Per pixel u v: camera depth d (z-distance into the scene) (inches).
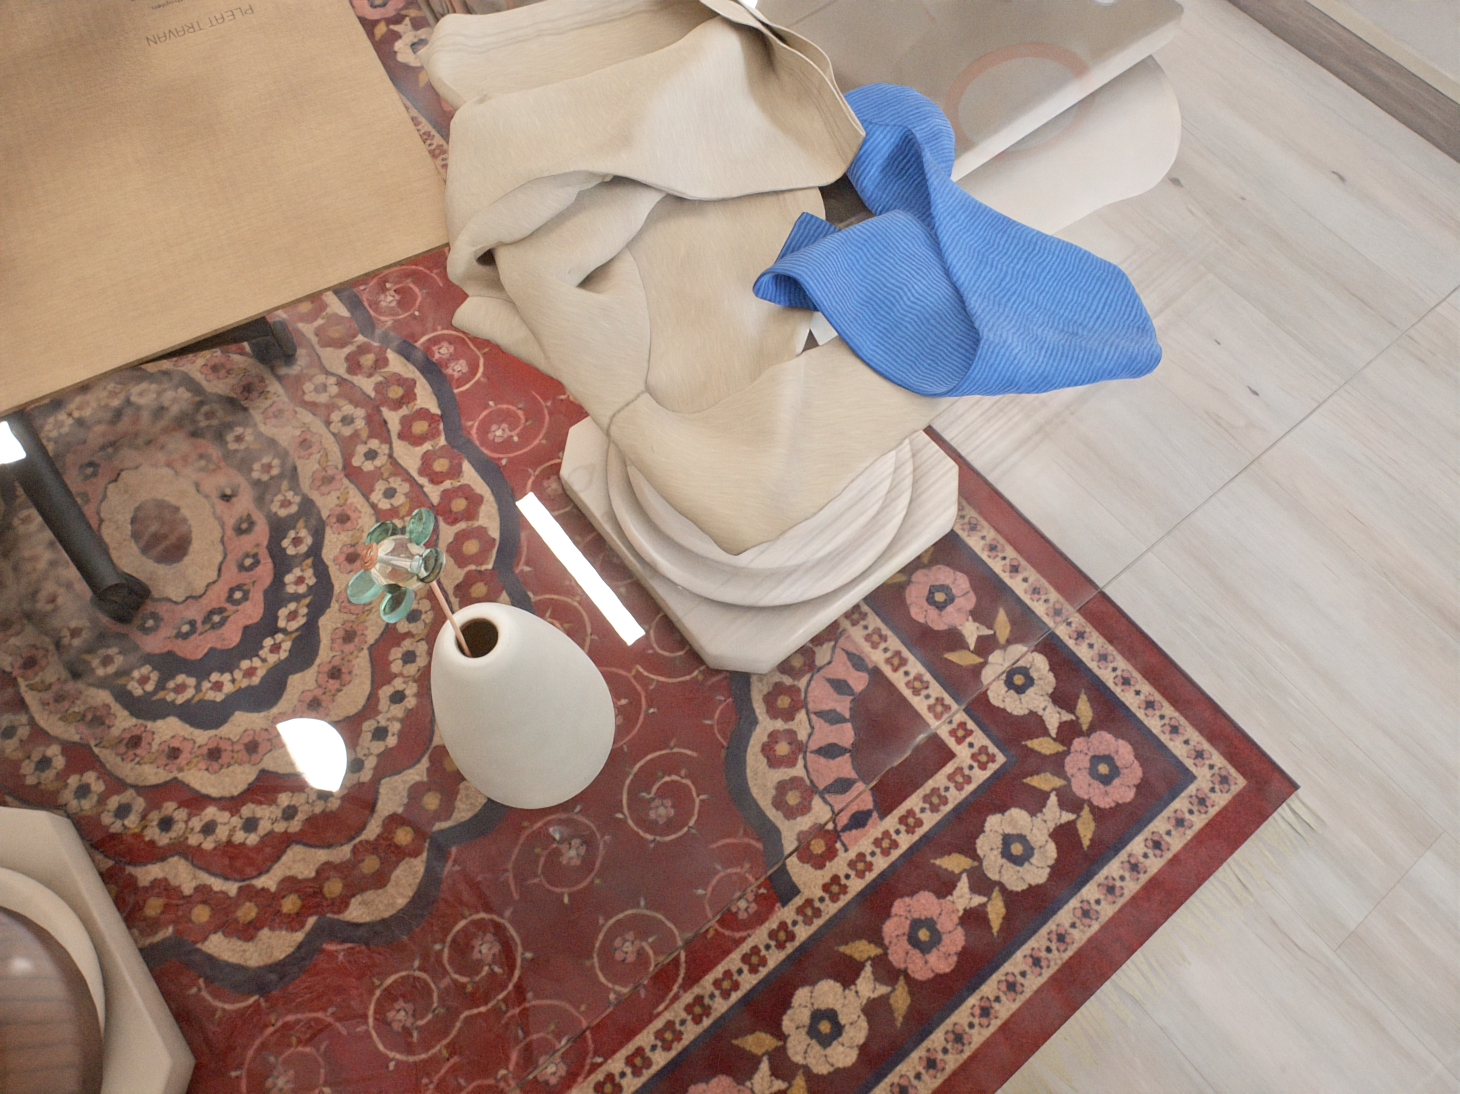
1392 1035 42.43
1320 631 49.95
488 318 19.95
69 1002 14.70
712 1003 42.41
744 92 22.78
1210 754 47.08
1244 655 49.38
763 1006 42.39
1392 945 43.91
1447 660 49.40
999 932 43.72
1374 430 54.85
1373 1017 42.71
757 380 19.07
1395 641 49.78
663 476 18.38
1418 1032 42.50
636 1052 41.62
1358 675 49.03
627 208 20.73
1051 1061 41.77
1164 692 48.29
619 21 24.21
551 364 19.28
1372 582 51.09
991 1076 41.41
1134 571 51.16
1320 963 43.57
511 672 12.88
